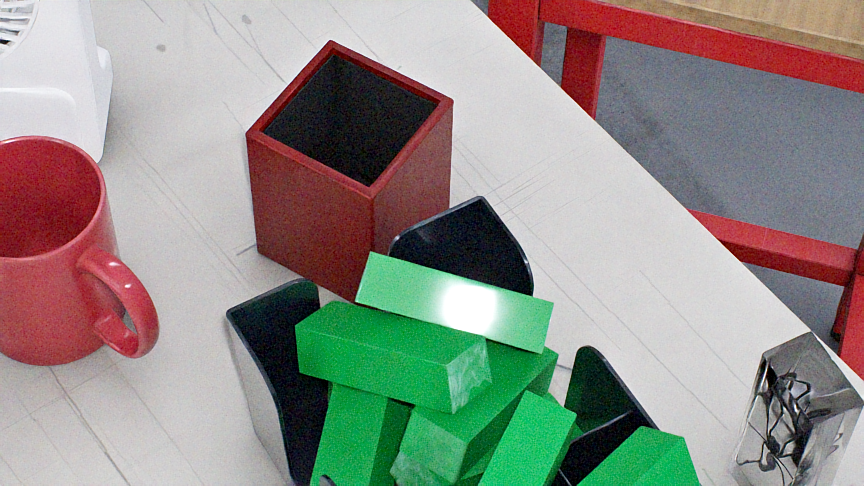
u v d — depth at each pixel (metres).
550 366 0.899
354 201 0.916
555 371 0.971
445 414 0.847
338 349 0.865
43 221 0.992
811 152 2.203
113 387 0.961
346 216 0.931
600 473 0.791
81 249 0.904
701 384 0.968
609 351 0.979
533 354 0.898
